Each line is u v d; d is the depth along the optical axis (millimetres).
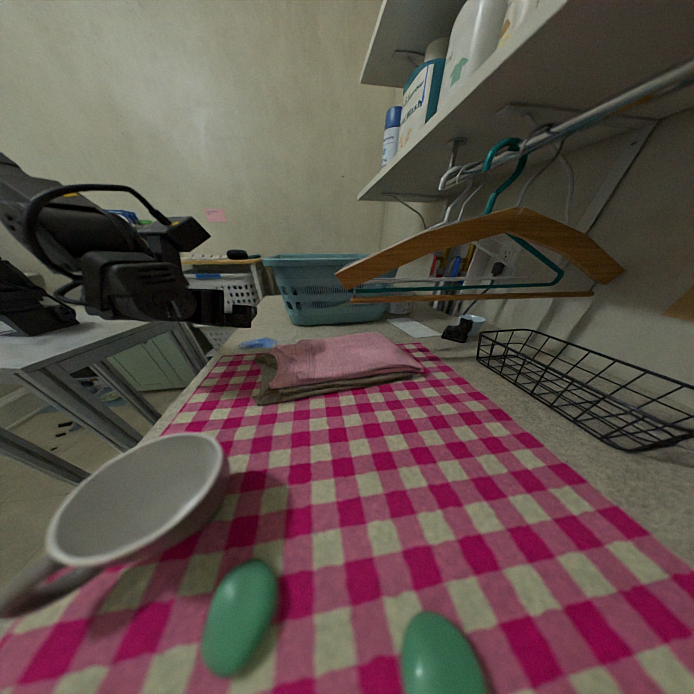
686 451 224
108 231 213
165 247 256
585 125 187
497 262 534
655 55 190
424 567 140
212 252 1284
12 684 103
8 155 932
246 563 133
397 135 617
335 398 298
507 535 156
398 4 403
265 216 1211
